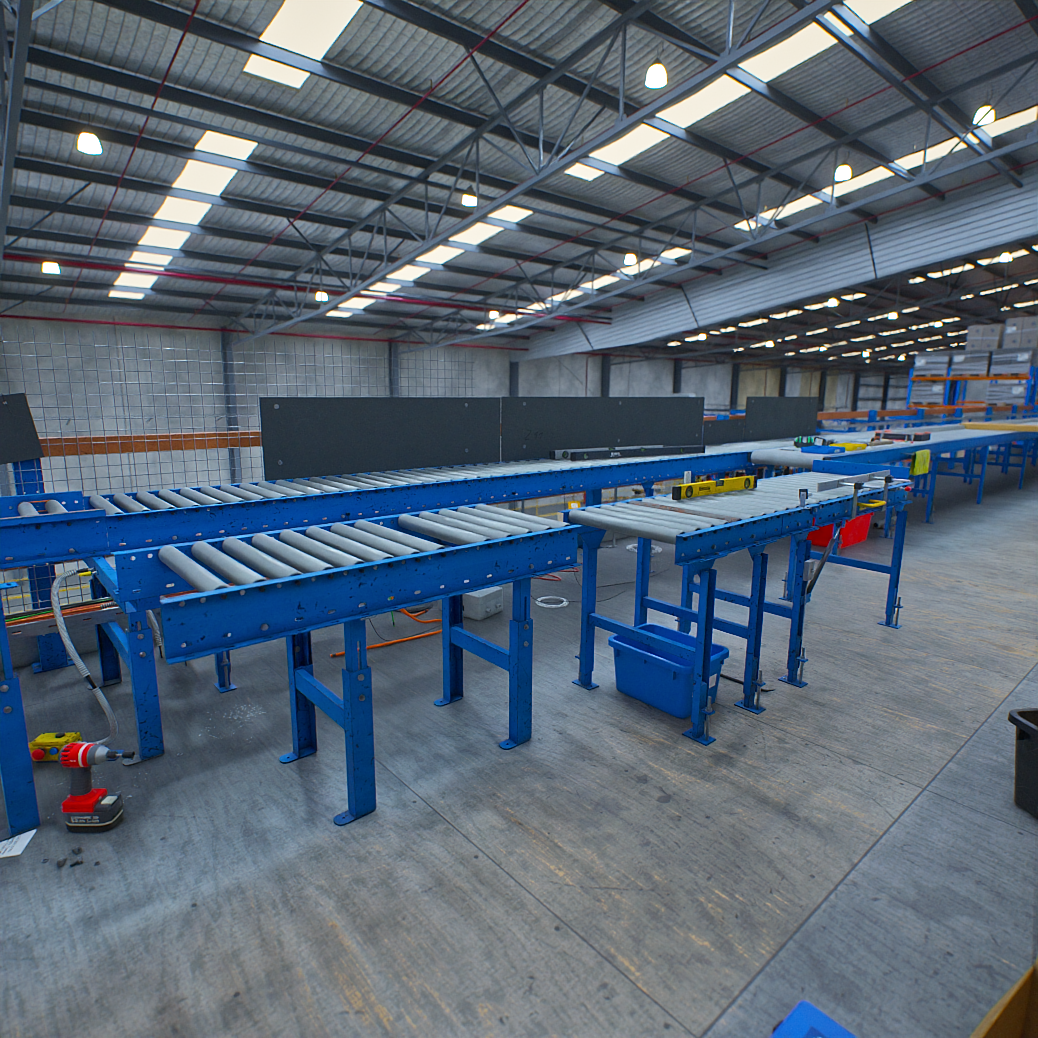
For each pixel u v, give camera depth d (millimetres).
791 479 3364
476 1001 1280
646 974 1343
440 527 2115
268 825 1792
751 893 1562
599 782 2001
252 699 2518
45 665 2750
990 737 2284
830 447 4891
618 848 1713
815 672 2804
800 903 1533
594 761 2115
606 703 2510
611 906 1519
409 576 1779
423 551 1872
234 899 1531
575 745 2210
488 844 1724
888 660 2937
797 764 2107
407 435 3674
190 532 2467
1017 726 1857
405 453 3683
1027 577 4296
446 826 1793
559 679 2716
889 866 1655
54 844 1710
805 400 6728
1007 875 1628
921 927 1467
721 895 1555
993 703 2536
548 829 1785
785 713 2443
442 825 1797
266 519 2651
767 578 4223
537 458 4358
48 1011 1252
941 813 1867
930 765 2108
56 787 1954
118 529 2308
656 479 4330
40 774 2019
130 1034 1209
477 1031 1220
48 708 2434
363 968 1351
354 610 1683
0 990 1295
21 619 2251
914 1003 1283
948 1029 1231
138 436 2912
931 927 1467
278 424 3186
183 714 2398
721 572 4355
